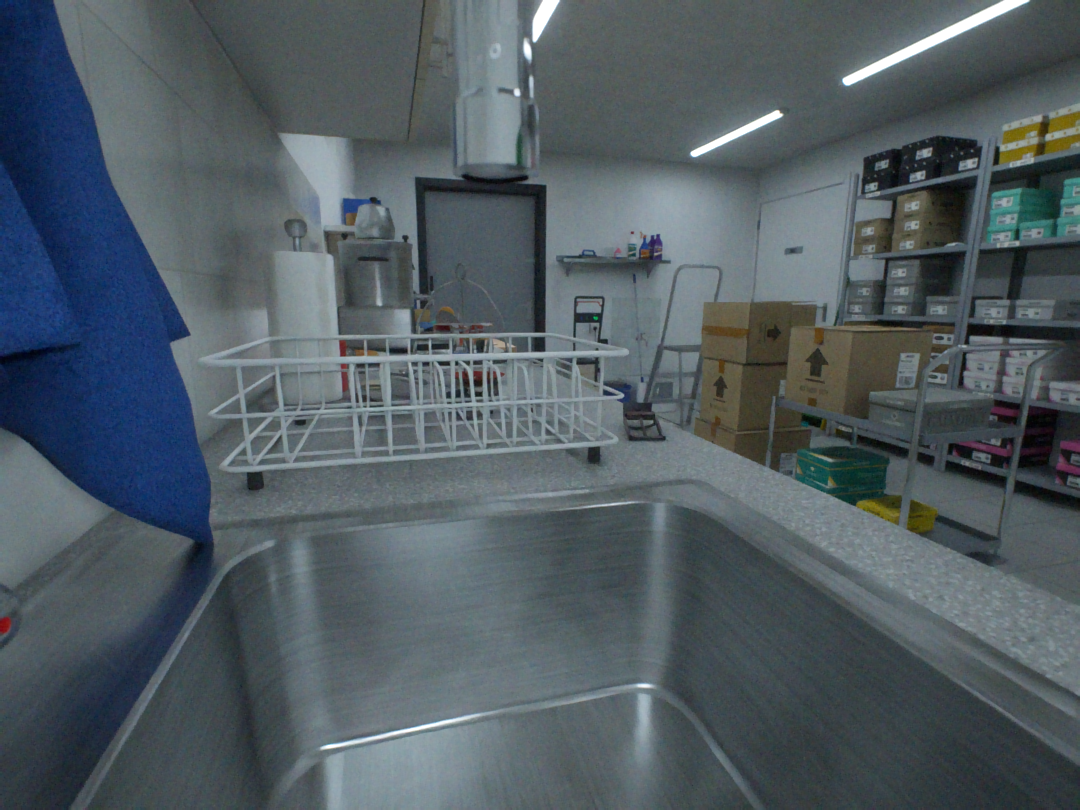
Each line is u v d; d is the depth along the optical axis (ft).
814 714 1.049
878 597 0.999
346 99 3.361
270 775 1.208
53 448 1.031
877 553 1.190
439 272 16.169
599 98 11.750
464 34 0.458
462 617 1.395
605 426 2.374
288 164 4.278
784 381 8.945
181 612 0.944
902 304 11.884
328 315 2.645
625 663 1.543
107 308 1.012
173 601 0.978
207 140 2.311
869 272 14.056
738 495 1.540
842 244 14.795
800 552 1.177
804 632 1.078
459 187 15.538
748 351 8.534
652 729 1.399
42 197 0.954
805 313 8.712
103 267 1.006
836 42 9.163
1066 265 9.973
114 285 1.019
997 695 0.752
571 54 9.646
